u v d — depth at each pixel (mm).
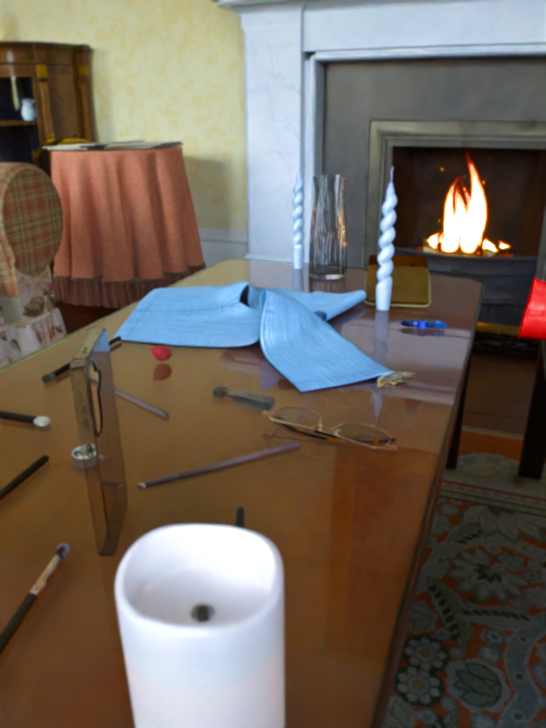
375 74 2440
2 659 373
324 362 808
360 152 2578
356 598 421
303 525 499
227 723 251
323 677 361
